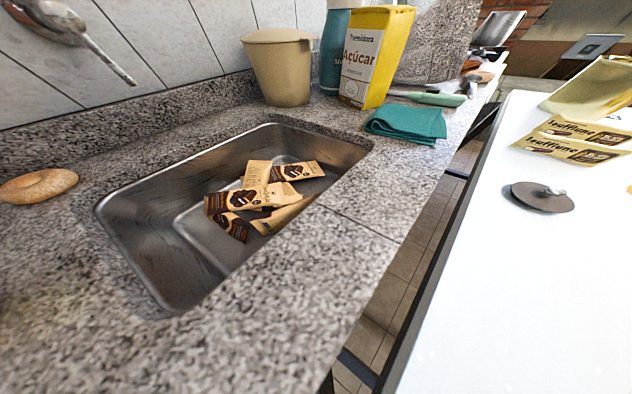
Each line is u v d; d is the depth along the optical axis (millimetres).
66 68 246
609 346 176
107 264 179
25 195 223
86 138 295
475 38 815
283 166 437
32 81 233
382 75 335
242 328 136
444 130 302
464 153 1532
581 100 467
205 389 115
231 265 329
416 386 163
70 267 175
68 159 295
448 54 402
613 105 429
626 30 2168
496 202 306
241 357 125
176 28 300
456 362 173
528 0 1010
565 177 341
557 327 188
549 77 2787
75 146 291
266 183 397
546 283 217
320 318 138
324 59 406
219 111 437
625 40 2222
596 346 177
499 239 259
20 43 212
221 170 428
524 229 268
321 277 159
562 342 180
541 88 2530
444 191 1236
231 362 123
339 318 138
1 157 245
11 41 207
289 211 344
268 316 141
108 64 212
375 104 402
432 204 1161
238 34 374
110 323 141
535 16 1041
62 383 119
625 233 258
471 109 390
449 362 173
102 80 276
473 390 160
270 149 518
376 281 155
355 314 139
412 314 235
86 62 255
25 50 217
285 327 135
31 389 118
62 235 201
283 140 500
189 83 366
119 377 120
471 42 835
